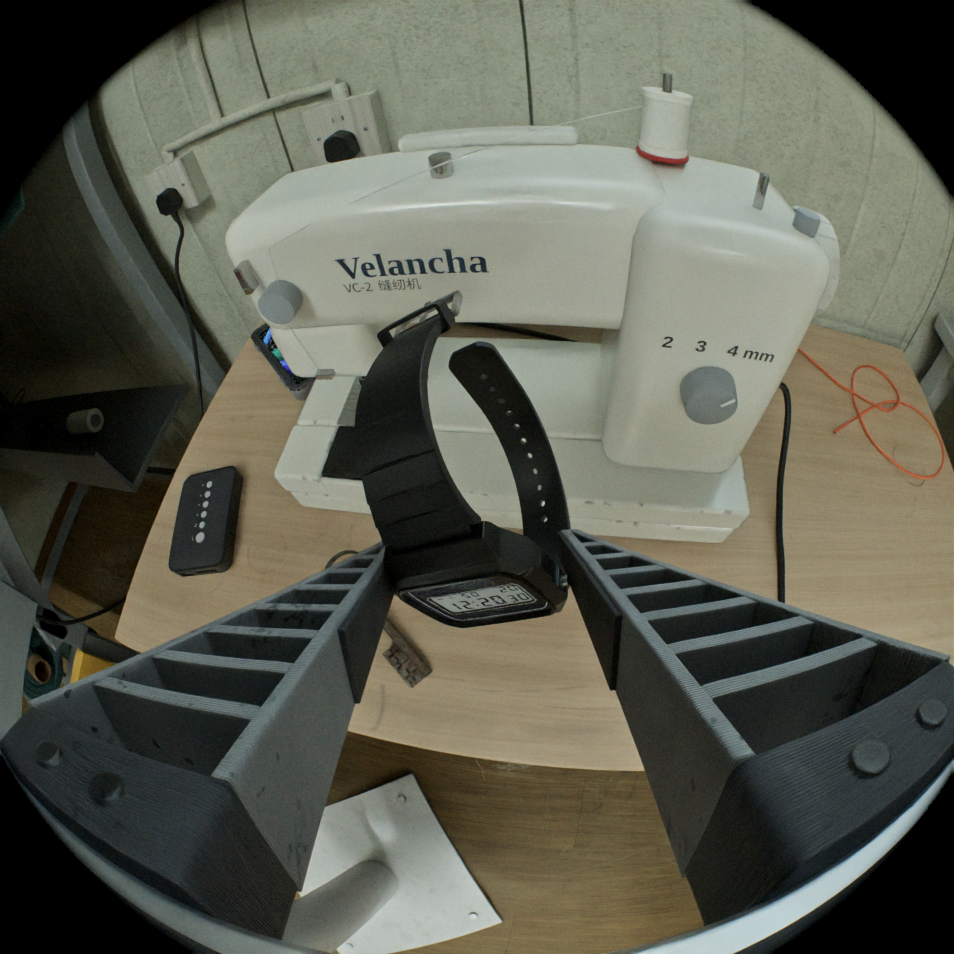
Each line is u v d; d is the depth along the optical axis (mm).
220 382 774
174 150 402
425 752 943
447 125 400
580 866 758
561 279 218
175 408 723
